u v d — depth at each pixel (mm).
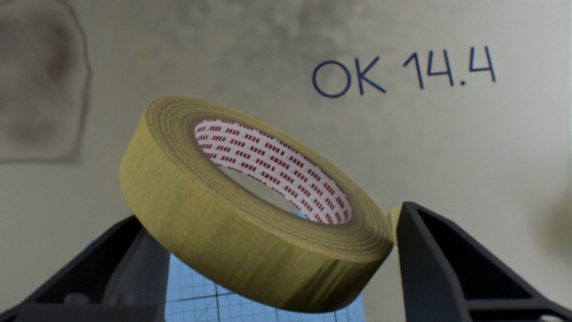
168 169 110
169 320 373
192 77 432
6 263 388
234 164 177
